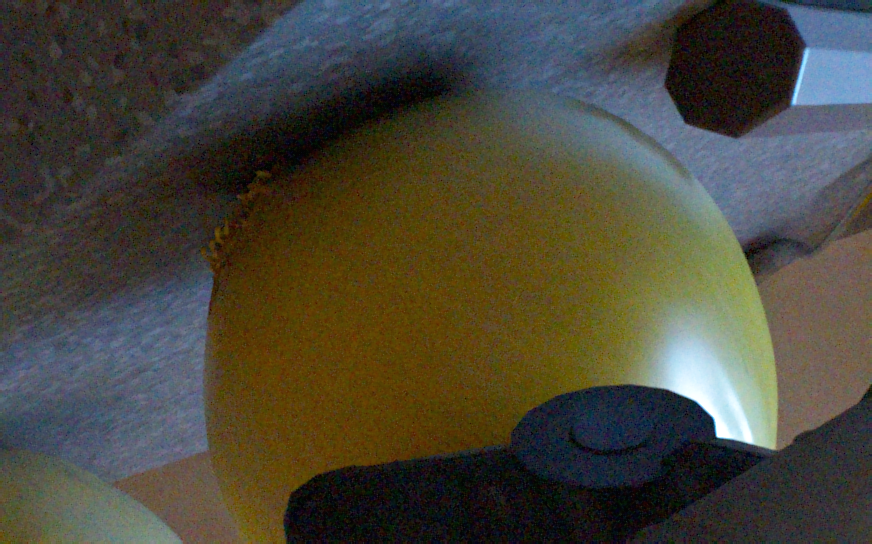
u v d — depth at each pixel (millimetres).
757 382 334
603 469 267
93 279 364
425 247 315
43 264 341
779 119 394
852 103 419
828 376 958
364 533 267
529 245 314
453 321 310
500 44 349
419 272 314
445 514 267
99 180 314
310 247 324
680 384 319
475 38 339
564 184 321
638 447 270
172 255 374
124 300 388
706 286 325
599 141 331
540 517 267
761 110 388
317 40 302
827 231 806
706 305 324
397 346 311
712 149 530
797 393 969
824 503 193
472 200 318
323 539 269
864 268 940
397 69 334
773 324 971
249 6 288
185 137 314
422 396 309
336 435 314
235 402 330
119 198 327
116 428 497
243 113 317
